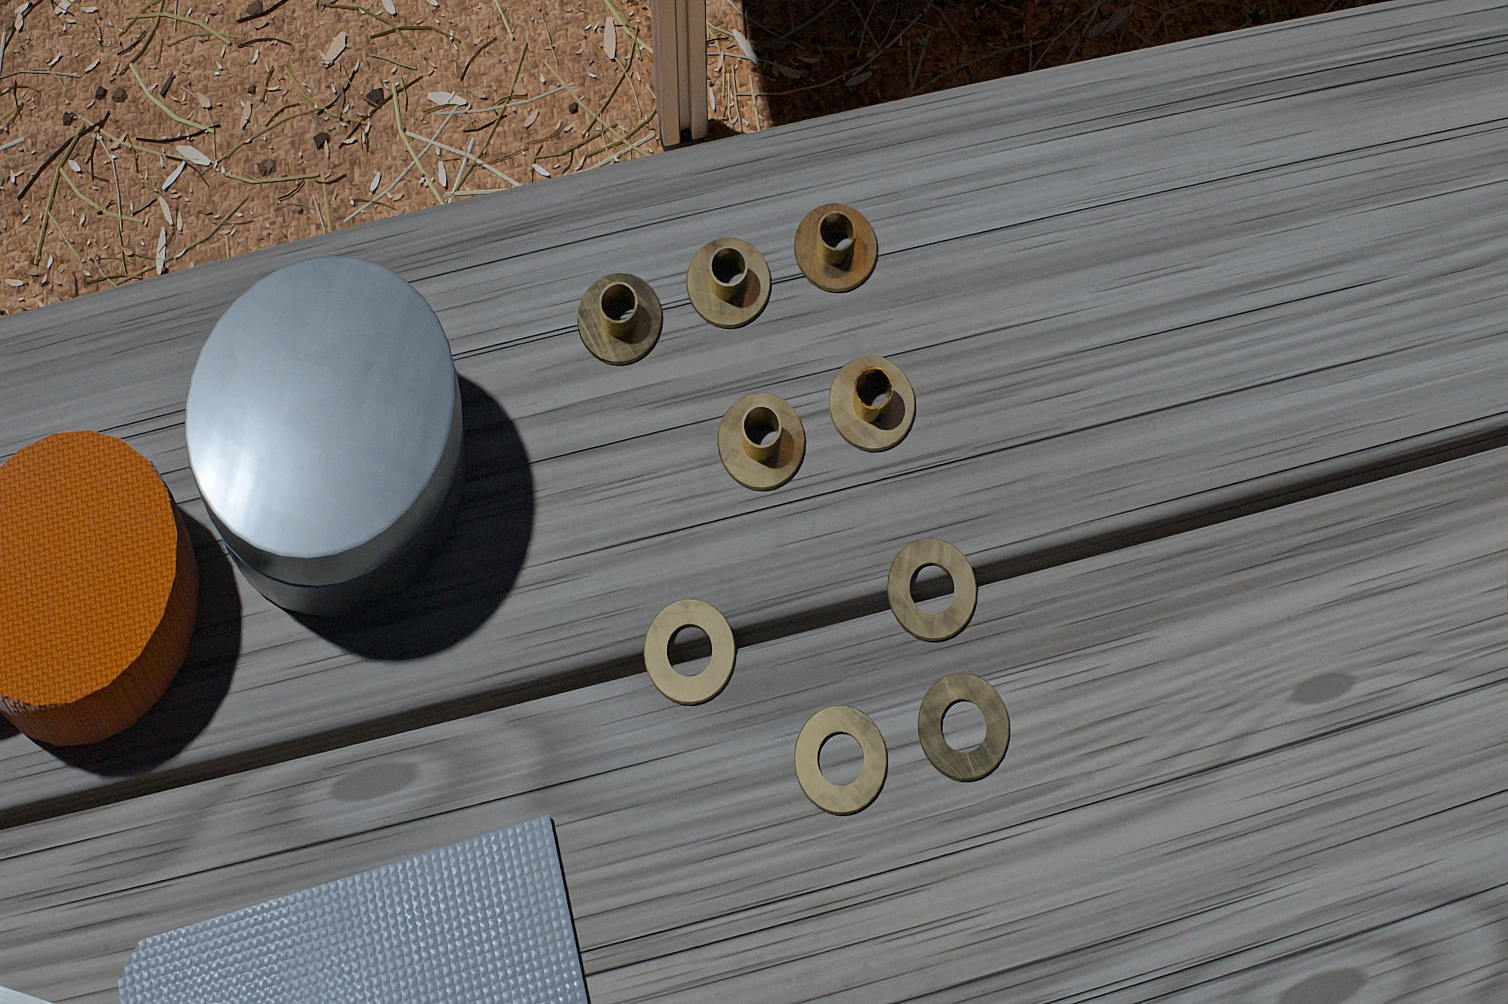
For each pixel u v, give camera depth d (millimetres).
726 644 565
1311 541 579
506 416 595
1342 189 627
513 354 603
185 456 590
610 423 594
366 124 1687
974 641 567
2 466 560
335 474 547
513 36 1721
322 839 544
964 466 588
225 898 537
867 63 1710
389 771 552
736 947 533
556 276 613
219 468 548
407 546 556
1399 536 580
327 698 560
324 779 551
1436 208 625
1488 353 604
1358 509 583
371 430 552
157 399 597
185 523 581
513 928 533
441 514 566
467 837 545
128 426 594
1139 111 638
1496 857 541
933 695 559
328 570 544
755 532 580
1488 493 585
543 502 584
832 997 528
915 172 628
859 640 567
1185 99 640
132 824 545
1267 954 531
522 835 543
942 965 531
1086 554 588
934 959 532
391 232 620
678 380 599
